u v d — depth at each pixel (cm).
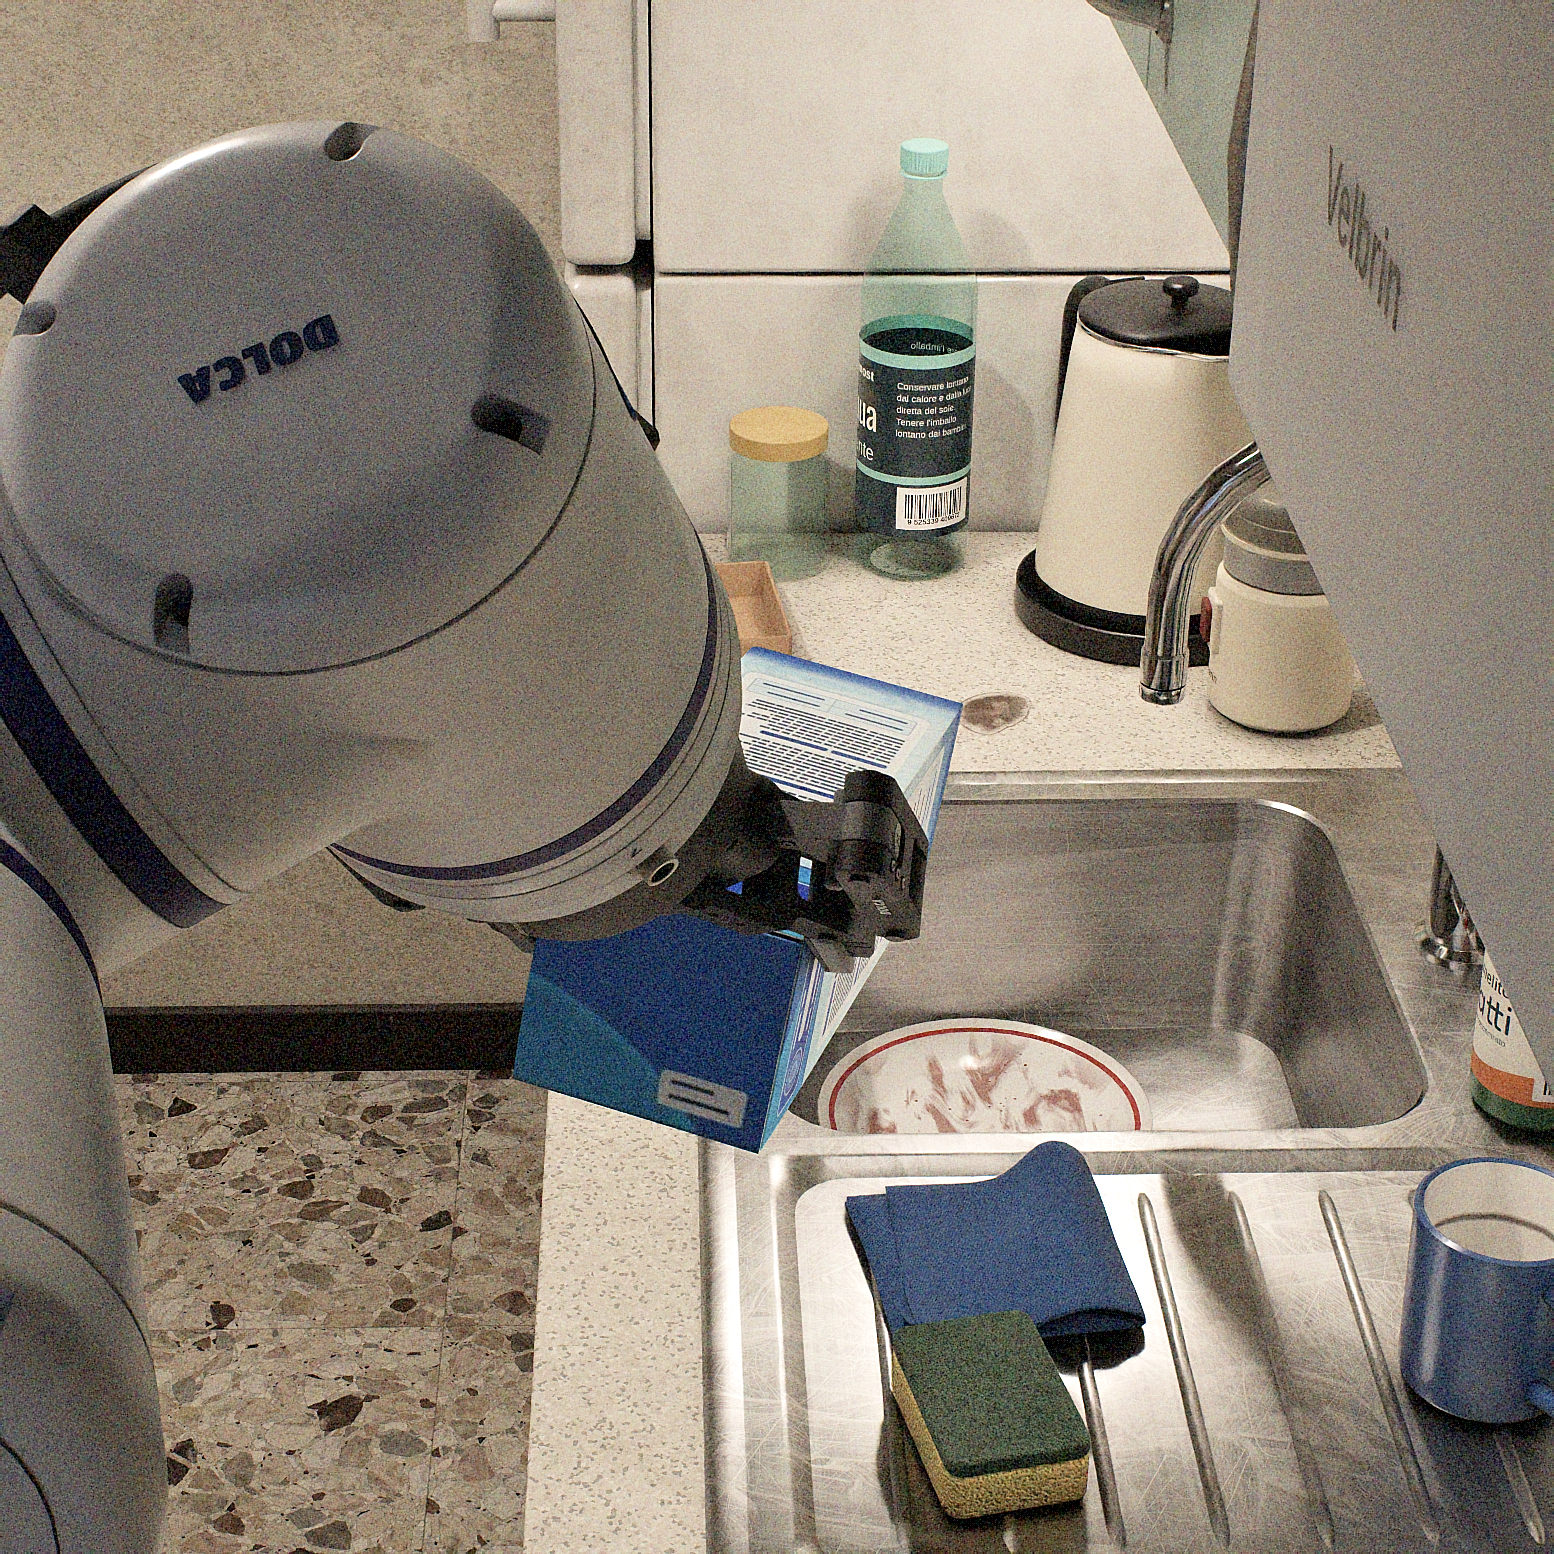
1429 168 37.7
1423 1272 133.1
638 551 53.7
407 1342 276.2
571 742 55.0
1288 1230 147.3
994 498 218.9
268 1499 257.8
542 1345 138.6
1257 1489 131.1
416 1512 256.6
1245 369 49.8
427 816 55.5
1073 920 187.0
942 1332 134.9
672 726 58.3
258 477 48.4
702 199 207.4
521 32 264.1
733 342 212.5
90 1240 40.2
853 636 203.8
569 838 58.4
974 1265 142.7
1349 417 42.3
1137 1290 143.1
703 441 216.0
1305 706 189.9
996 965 188.1
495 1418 267.2
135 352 49.6
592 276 210.9
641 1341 138.9
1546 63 32.7
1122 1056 187.9
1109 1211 148.5
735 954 77.8
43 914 47.1
